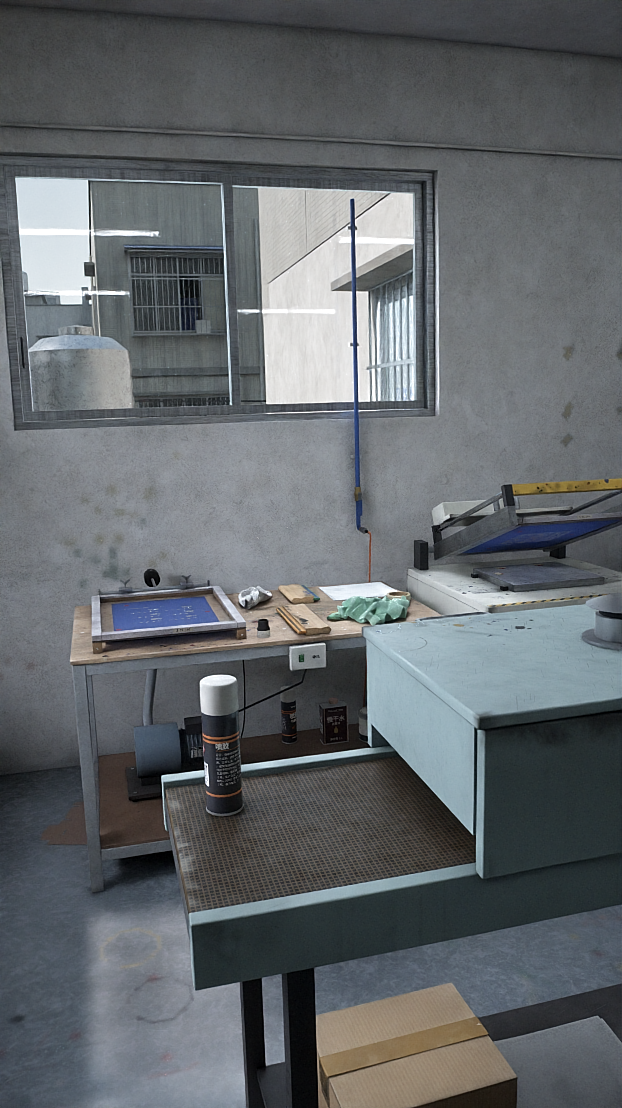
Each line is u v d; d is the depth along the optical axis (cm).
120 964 230.4
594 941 233.9
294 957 112.9
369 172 360.3
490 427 388.6
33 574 346.6
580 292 389.4
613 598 143.8
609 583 323.4
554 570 336.9
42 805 327.4
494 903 119.9
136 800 294.7
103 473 347.3
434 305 377.4
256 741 346.0
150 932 244.6
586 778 118.4
